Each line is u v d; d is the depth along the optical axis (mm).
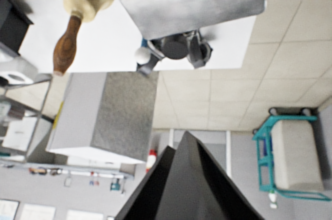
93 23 362
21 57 486
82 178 3329
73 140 1089
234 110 2427
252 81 1799
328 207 1923
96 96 1114
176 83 1956
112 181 2946
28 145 1553
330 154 1915
